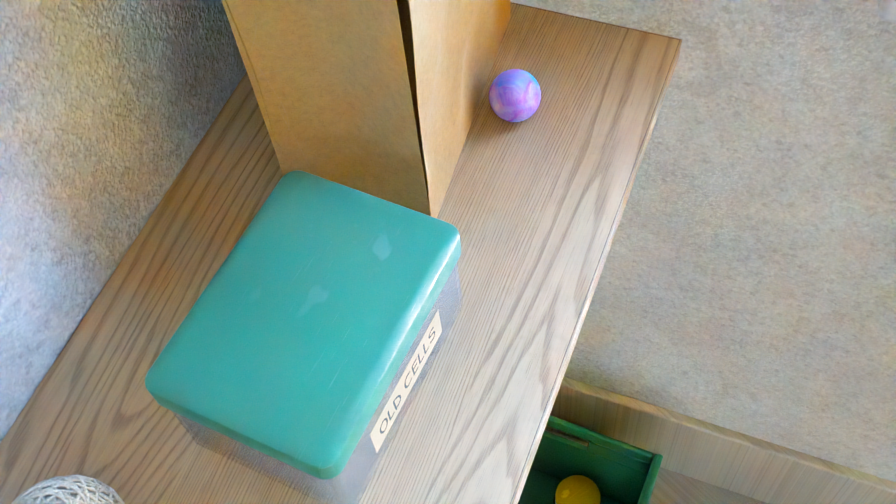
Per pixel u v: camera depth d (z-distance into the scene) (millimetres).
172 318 612
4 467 566
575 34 720
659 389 1307
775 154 857
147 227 653
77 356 603
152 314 615
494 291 605
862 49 731
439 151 623
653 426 1375
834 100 781
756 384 1198
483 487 538
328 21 532
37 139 535
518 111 655
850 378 1106
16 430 578
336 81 566
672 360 1229
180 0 624
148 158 639
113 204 617
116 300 623
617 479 1378
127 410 580
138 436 570
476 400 566
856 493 1305
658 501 1456
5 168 518
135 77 602
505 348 583
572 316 591
